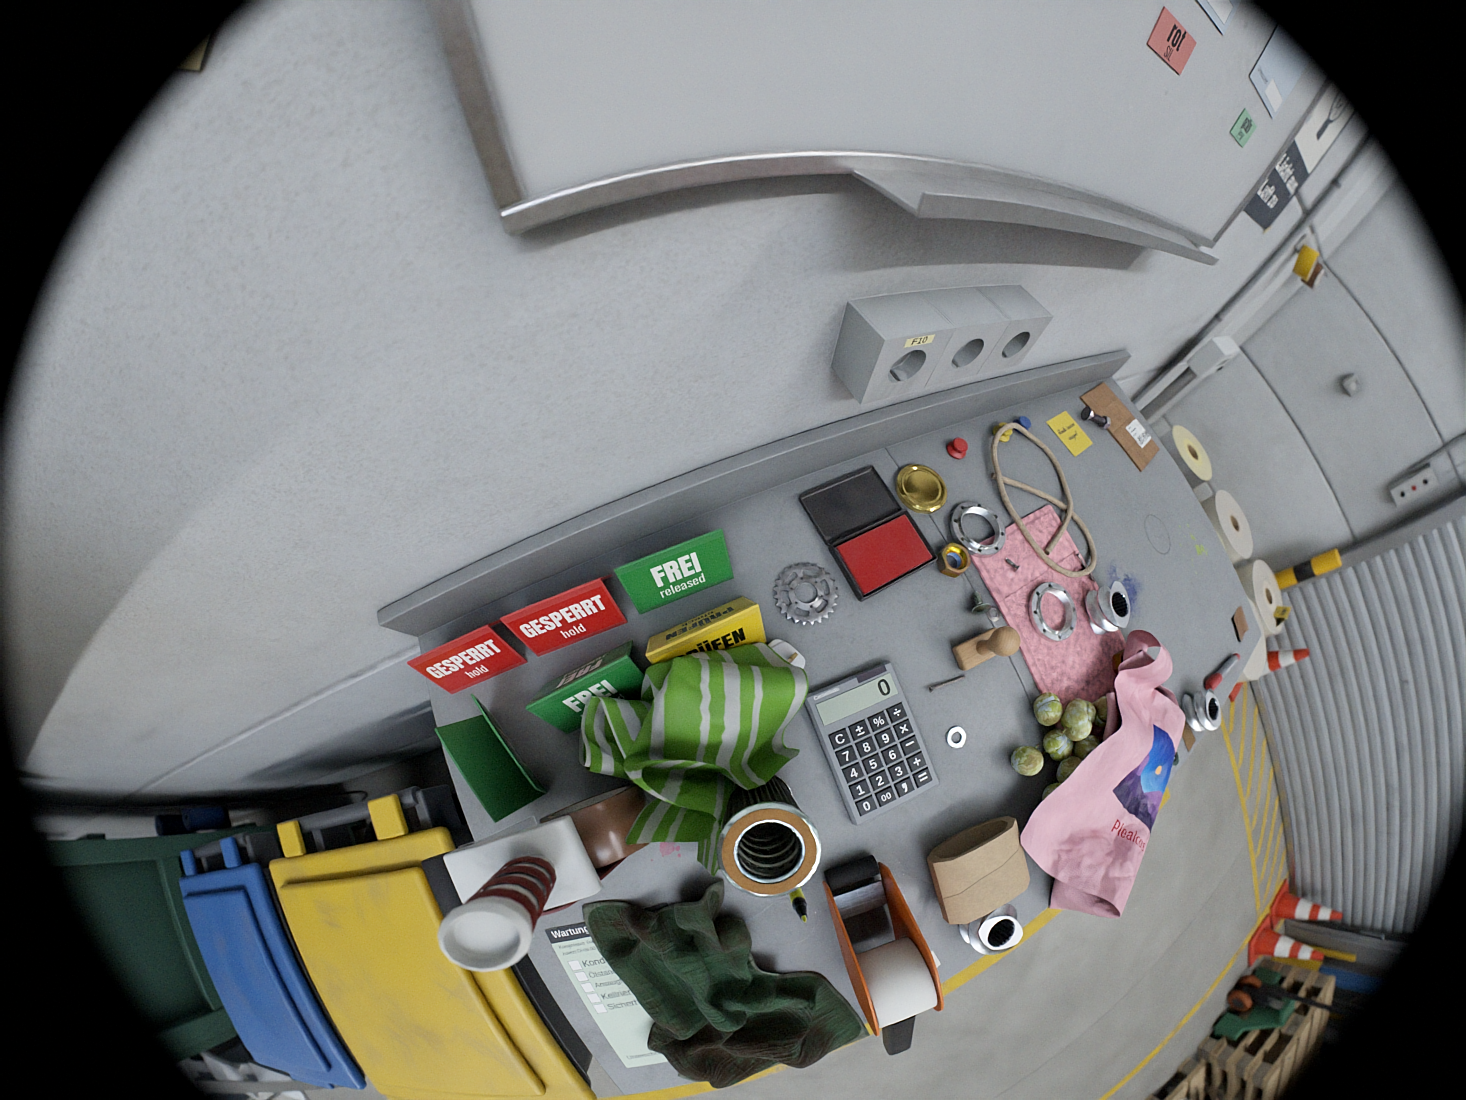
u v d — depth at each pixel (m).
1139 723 0.342
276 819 0.965
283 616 0.265
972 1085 0.729
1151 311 0.449
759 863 0.258
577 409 0.274
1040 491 0.496
